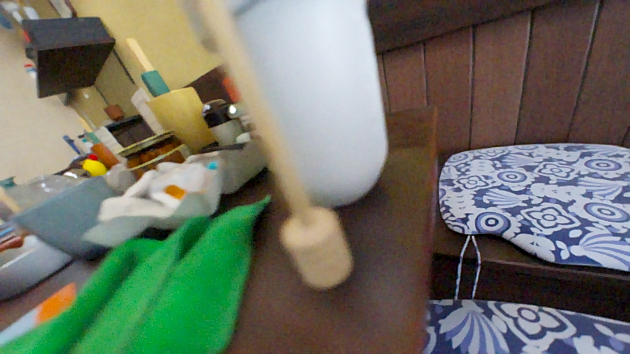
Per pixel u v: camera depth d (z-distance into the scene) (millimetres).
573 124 441
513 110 483
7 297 142
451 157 560
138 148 242
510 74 447
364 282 73
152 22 846
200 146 336
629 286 231
